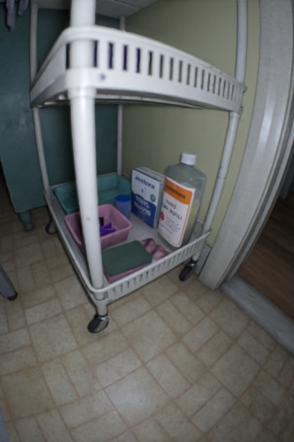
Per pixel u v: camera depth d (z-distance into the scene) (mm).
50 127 501
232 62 234
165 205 375
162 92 151
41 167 498
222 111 302
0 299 393
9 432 135
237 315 374
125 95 217
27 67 364
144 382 261
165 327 367
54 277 479
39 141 454
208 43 251
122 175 736
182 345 326
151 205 440
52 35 341
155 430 176
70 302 417
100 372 278
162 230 408
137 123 551
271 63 168
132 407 218
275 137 223
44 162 495
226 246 379
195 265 453
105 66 113
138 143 581
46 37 336
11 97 388
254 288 437
